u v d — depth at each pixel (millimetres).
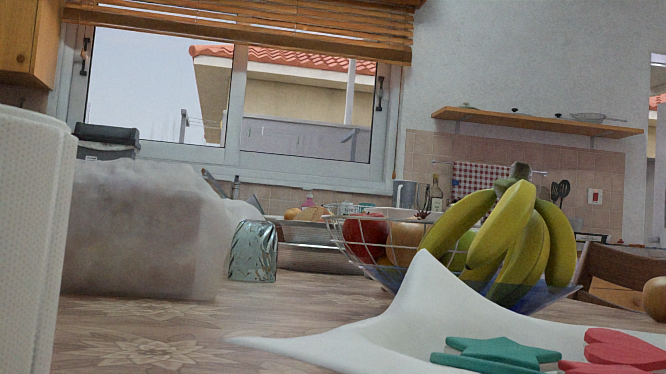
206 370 390
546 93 3704
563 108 3715
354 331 371
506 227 687
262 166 3518
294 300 842
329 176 3526
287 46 3384
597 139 3737
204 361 415
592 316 962
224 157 3445
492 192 827
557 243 753
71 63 3327
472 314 517
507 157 3629
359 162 3617
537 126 3573
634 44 3819
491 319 518
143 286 772
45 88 3233
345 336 342
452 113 3411
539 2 3735
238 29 3355
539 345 506
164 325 548
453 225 835
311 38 3417
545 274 758
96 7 3256
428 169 3547
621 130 3500
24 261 267
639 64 3816
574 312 1005
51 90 3254
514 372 313
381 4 3519
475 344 426
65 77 3318
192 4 3335
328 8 3447
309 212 1580
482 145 3609
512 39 3691
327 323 645
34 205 271
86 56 3330
